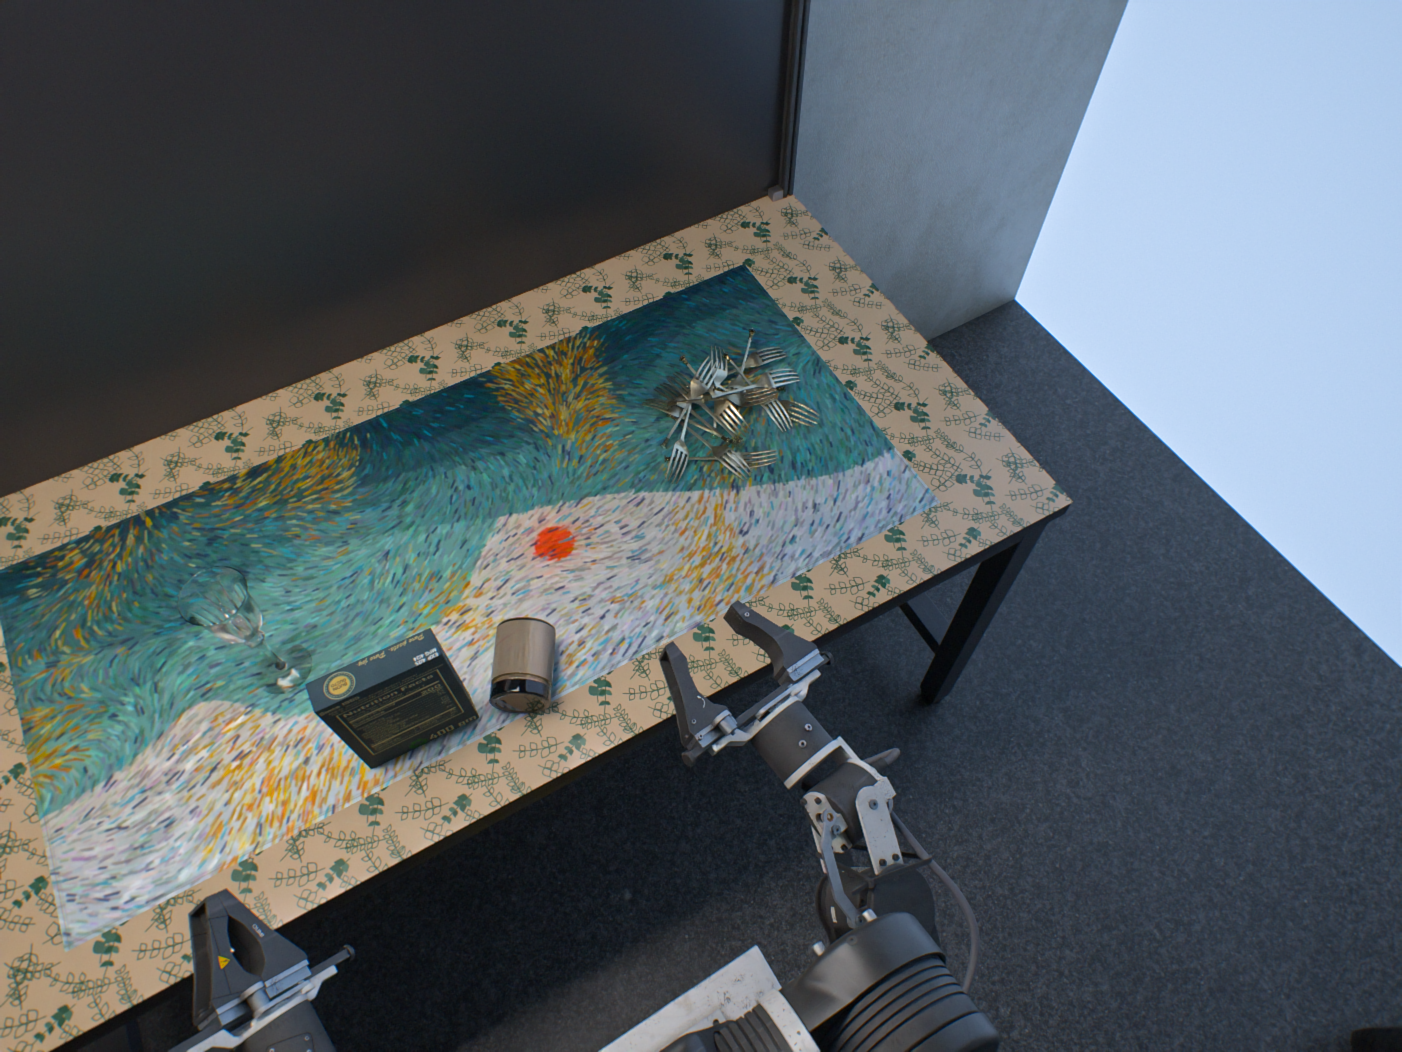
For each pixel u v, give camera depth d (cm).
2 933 104.9
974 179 201.4
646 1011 165.9
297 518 131.4
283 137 114.8
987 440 136.1
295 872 107.4
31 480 134.2
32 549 129.7
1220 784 184.3
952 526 128.9
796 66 142.5
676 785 185.9
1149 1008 165.0
